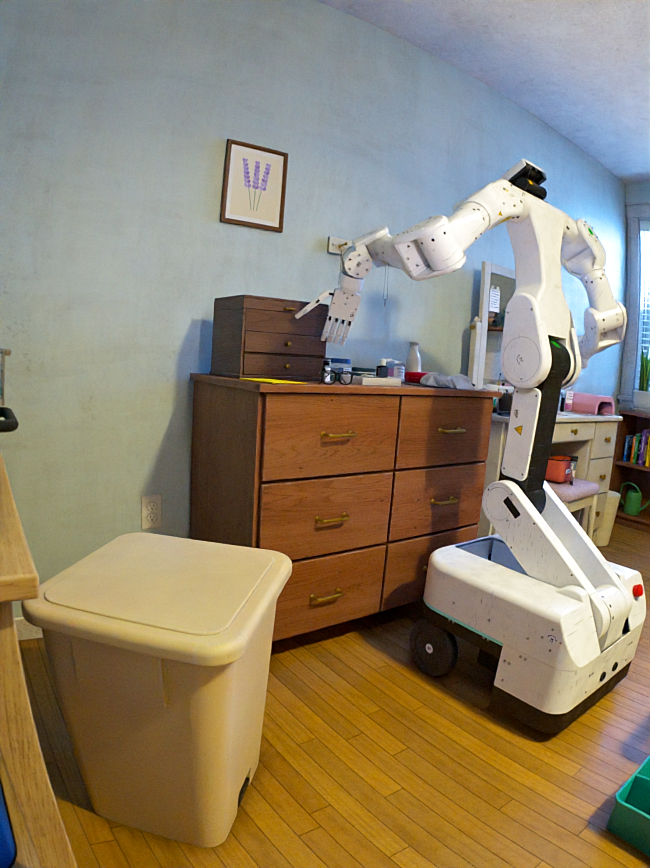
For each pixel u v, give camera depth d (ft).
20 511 5.001
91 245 4.966
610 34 5.210
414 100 6.899
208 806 2.774
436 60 7.011
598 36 5.333
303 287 6.431
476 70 7.235
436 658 5.127
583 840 2.797
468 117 7.555
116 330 5.279
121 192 5.020
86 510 5.401
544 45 5.965
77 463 5.275
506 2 5.114
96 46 4.443
